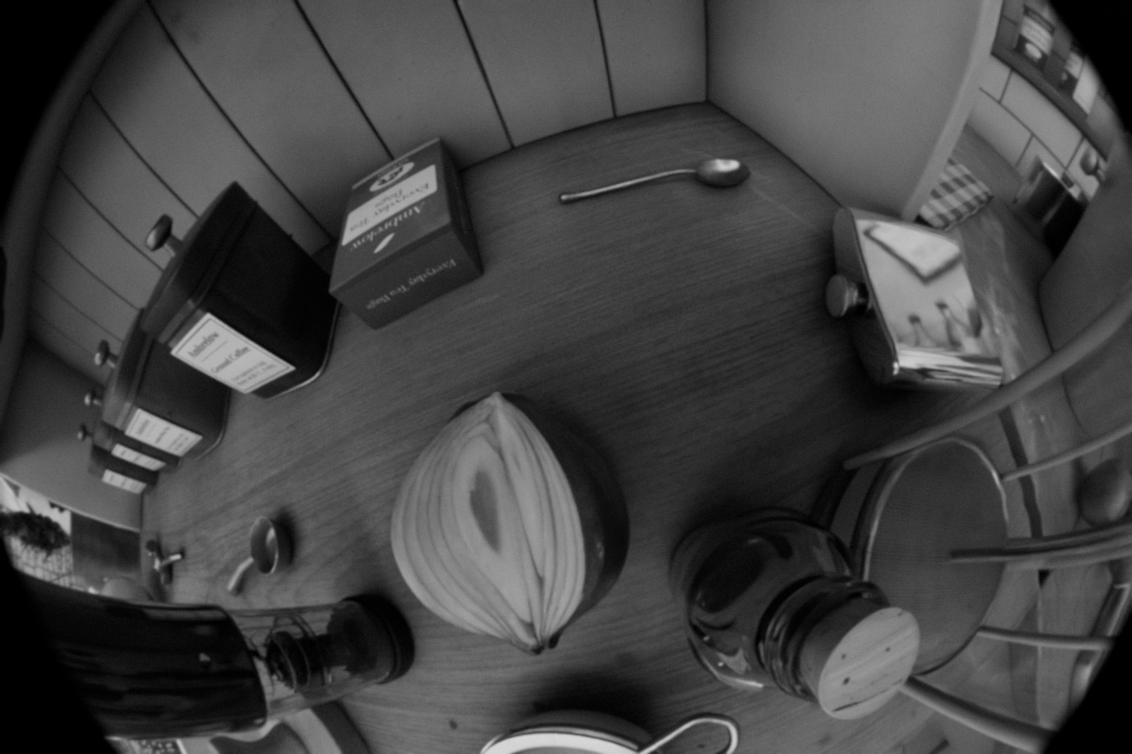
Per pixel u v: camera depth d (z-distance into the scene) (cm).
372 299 16.9
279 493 15.8
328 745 7.1
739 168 18.3
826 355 13.4
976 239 13.6
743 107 20.3
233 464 17.7
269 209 19.4
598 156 22.1
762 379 13.6
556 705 9.6
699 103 24.1
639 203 19.2
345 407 17.2
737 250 16.5
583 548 7.0
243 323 12.6
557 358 15.8
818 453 11.9
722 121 22.3
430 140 21.4
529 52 17.5
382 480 14.9
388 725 9.3
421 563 7.9
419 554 8.0
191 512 17.0
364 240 16.2
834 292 12.7
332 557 13.6
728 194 18.4
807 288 14.9
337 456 16.0
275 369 16.1
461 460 9.5
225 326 11.7
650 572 11.5
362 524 14.2
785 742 6.7
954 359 8.8
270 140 14.7
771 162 19.3
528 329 16.8
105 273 9.9
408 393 16.7
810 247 15.8
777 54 13.6
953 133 6.6
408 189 17.5
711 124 22.2
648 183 19.9
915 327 10.0
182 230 14.9
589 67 19.6
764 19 12.1
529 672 10.4
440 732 9.2
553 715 8.1
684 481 12.6
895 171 11.0
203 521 16.3
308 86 13.1
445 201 15.9
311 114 15.0
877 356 10.9
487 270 19.1
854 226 12.1
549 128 23.9
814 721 6.9
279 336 15.1
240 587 13.4
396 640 10.5
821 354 13.4
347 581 13.0
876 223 11.8
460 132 21.8
